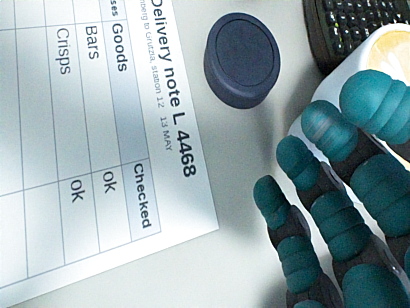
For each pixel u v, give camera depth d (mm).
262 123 191
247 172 178
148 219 154
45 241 138
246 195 173
